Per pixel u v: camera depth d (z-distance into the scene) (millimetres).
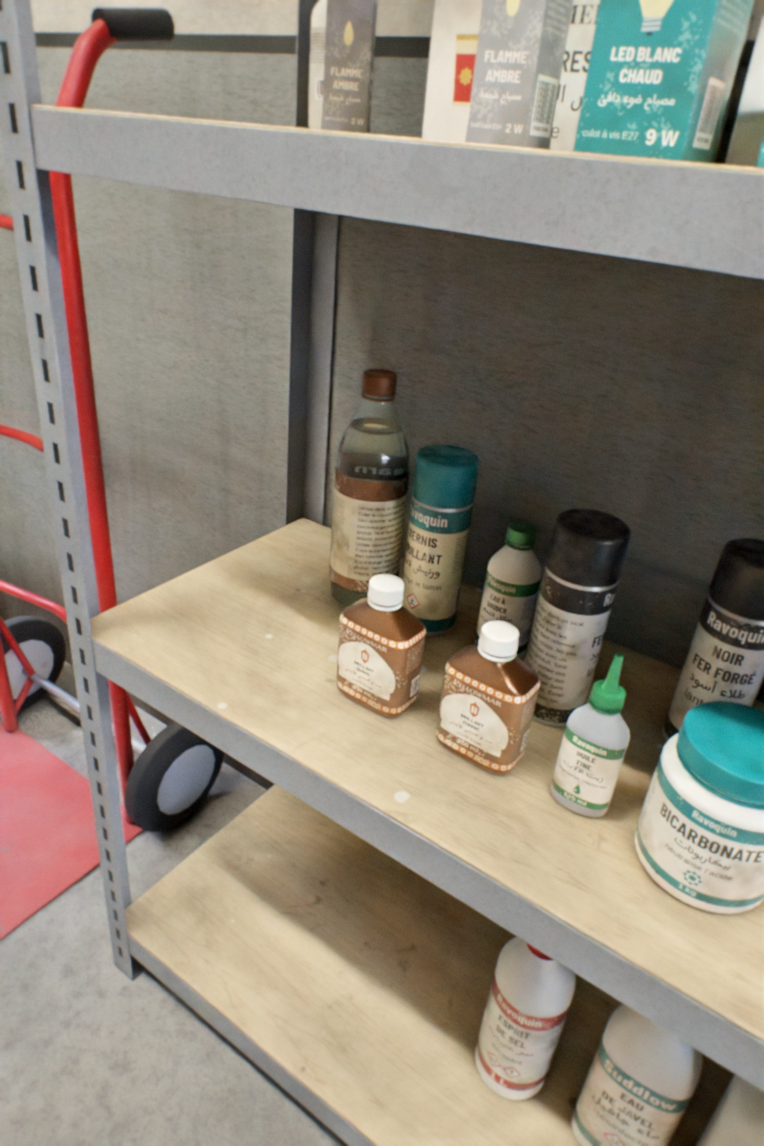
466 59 564
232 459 1139
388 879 1131
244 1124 927
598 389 783
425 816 620
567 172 367
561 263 760
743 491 737
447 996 983
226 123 473
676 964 523
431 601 827
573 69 522
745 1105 697
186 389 1143
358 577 854
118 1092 947
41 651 1502
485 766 665
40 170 625
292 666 780
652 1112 758
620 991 537
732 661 651
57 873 1203
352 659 715
